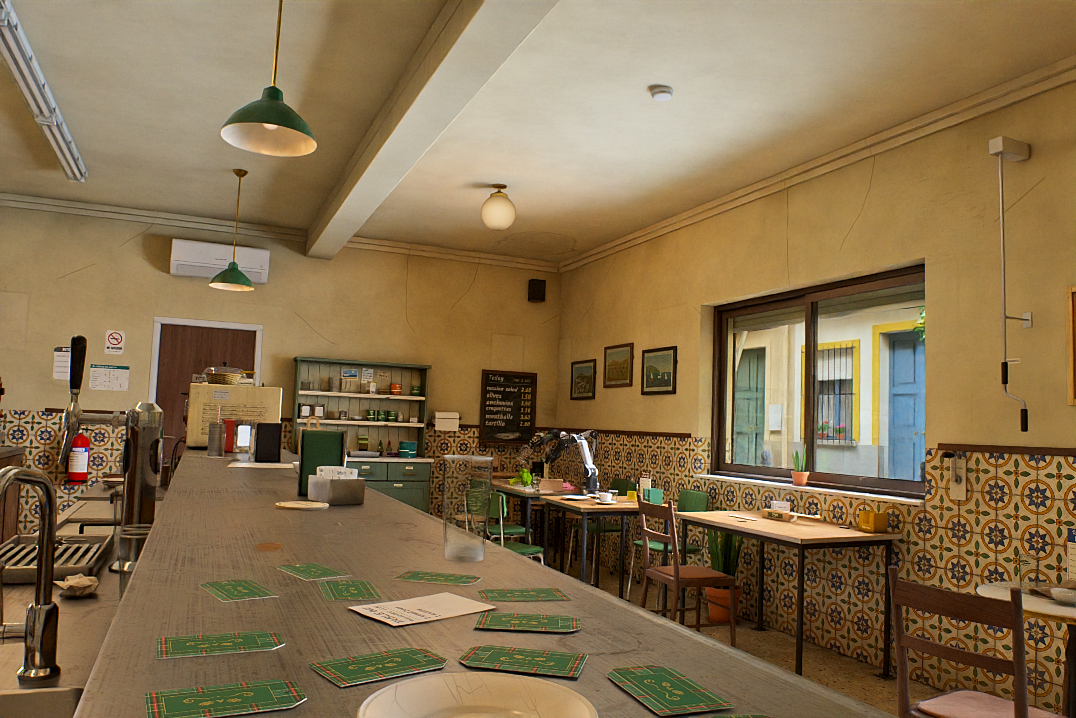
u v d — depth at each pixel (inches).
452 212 246.97
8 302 239.24
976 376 144.92
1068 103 131.17
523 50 137.37
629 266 269.40
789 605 186.70
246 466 93.95
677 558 159.93
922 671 150.97
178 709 16.47
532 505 299.07
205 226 263.85
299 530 44.00
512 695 17.28
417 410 291.45
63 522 94.15
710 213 225.48
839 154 178.04
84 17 128.85
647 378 253.02
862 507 168.23
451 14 118.73
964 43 127.27
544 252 299.75
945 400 150.85
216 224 264.47
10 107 168.97
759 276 205.37
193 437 130.62
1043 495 131.35
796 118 162.26
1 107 169.02
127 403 251.95
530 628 24.46
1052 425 130.76
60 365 244.37
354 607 26.39
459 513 296.99
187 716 16.11
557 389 316.93
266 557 35.20
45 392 242.24
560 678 19.95
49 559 37.96
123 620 23.45
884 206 167.94
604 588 233.77
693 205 229.21
